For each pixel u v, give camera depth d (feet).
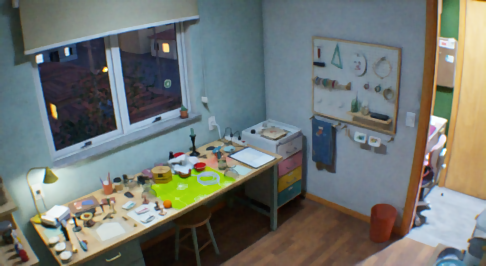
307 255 9.893
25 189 7.633
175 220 9.266
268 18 11.569
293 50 11.264
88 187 8.830
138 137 9.469
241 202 11.854
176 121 10.333
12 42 6.783
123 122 9.452
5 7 6.478
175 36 10.081
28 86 7.264
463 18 10.082
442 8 10.549
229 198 12.181
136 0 8.386
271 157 10.156
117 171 9.344
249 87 12.044
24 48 7.008
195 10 9.633
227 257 10.050
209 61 10.669
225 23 10.750
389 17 8.736
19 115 7.244
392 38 8.860
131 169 9.636
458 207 10.995
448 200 11.461
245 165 9.840
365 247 9.921
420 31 8.247
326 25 10.166
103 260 6.971
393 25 8.727
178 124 10.282
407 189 9.714
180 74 10.442
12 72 6.934
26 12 6.650
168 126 10.061
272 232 10.991
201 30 10.215
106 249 6.916
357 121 10.272
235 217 11.826
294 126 12.131
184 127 10.580
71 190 8.505
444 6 10.475
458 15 10.217
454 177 11.820
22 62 7.048
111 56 8.846
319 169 11.880
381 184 10.318
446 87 11.262
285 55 11.542
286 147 11.034
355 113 9.957
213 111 11.207
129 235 7.282
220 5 10.464
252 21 11.479
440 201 11.483
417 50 8.459
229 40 11.008
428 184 10.138
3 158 7.136
